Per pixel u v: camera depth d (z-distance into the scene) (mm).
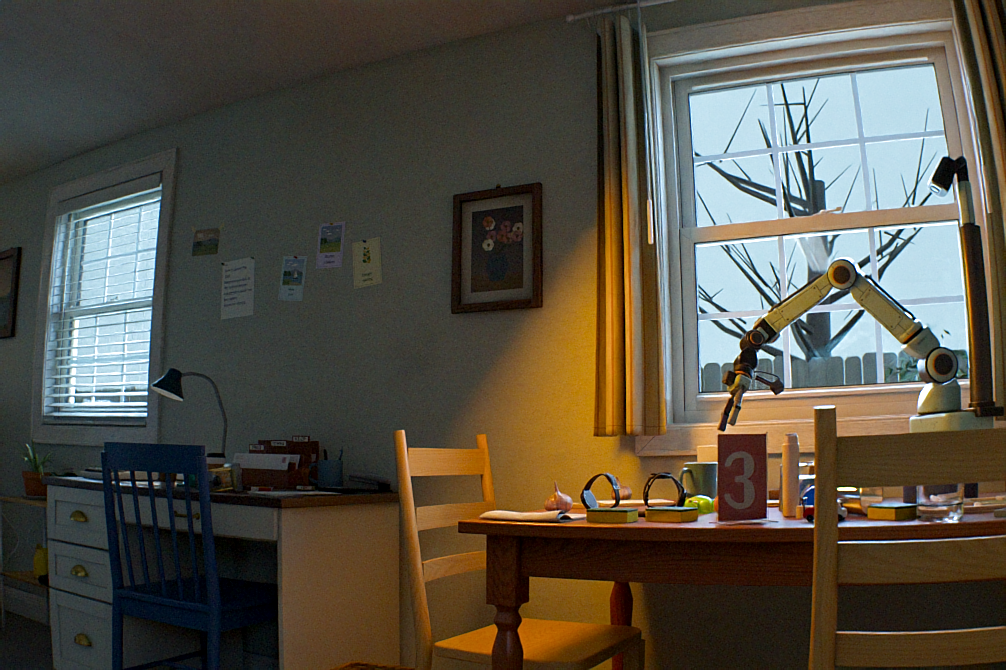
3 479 3743
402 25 2663
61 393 3670
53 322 3659
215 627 2057
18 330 3803
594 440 2377
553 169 2544
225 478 2284
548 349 2478
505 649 1520
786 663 2041
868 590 1973
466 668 2465
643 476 2297
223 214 3179
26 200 3923
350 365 2800
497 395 2536
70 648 2491
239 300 3074
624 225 2246
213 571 2073
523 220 2561
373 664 2232
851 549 996
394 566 2562
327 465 2643
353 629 2351
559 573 1507
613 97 2323
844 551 1001
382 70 2905
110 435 3332
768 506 1775
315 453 2777
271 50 2808
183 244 3268
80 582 2477
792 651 2039
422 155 2774
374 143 2875
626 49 2326
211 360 3109
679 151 2477
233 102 3239
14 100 3042
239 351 3045
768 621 2082
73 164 3745
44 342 3656
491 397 2544
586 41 2547
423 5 2535
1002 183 1800
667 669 2187
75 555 2501
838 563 1003
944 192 1626
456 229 2648
